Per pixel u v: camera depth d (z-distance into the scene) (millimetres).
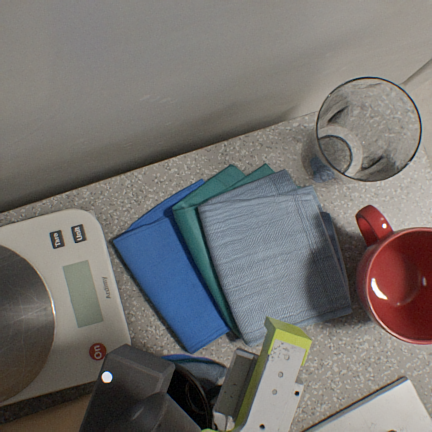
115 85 366
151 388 238
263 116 646
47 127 411
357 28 416
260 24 341
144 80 376
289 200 518
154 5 268
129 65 338
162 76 379
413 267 512
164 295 514
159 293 514
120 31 285
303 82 537
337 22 386
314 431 515
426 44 547
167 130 553
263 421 280
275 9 324
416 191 533
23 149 450
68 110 387
